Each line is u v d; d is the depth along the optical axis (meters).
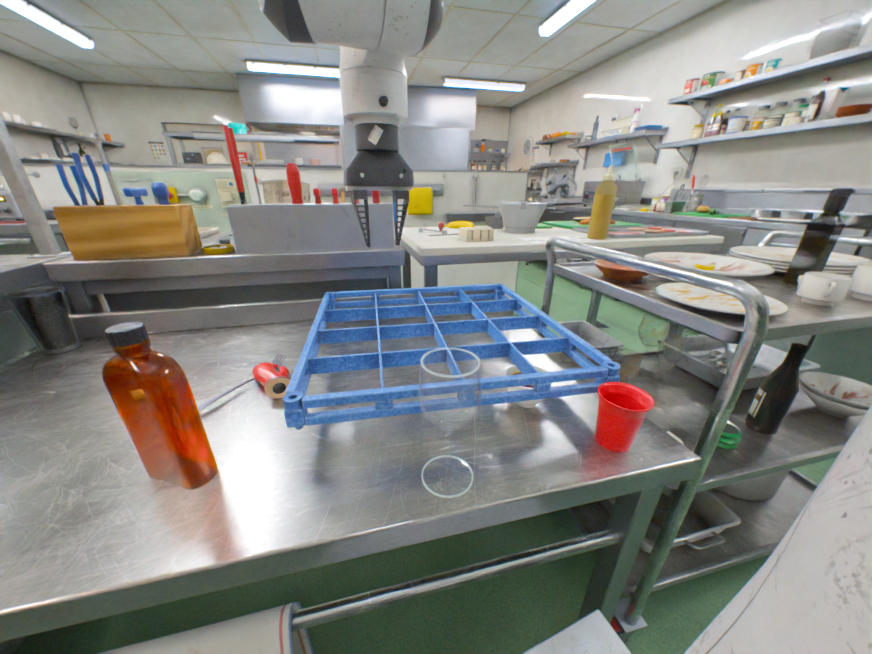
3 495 0.403
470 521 0.394
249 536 0.356
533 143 5.725
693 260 0.931
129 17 3.039
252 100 4.634
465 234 1.132
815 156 2.314
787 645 0.070
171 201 2.071
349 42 0.336
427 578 0.491
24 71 4.025
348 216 0.943
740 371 0.490
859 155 2.116
